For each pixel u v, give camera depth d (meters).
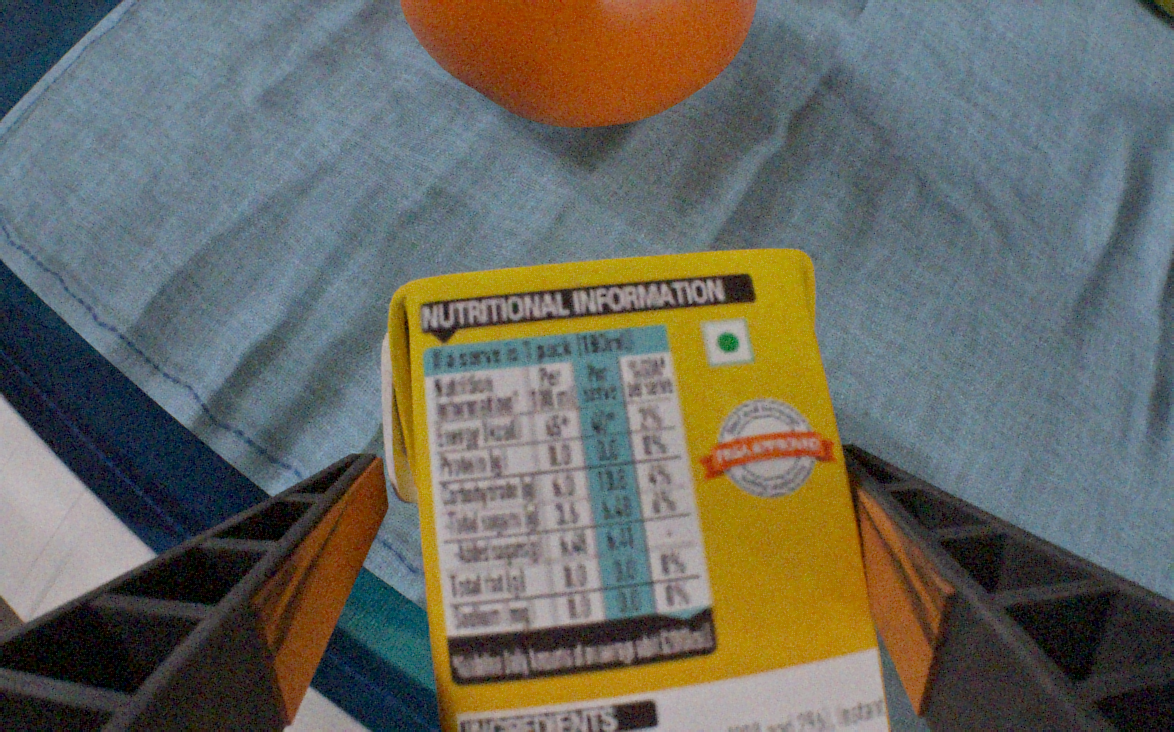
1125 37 0.183
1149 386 0.142
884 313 0.144
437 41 0.128
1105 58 0.178
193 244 0.141
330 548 0.086
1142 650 0.055
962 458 0.134
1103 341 0.145
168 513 0.124
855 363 0.140
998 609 0.057
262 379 0.133
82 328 0.134
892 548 0.078
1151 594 0.055
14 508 0.124
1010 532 0.073
